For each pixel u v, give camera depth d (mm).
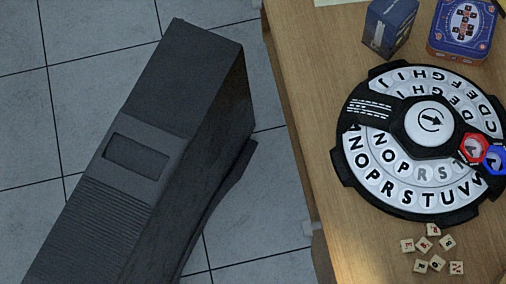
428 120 861
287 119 1745
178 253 1573
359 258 897
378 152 890
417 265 874
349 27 1000
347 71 979
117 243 1236
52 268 1228
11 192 1794
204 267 1707
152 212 1260
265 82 1851
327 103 965
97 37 1921
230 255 1713
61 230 1258
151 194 1261
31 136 1840
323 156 942
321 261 1361
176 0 1943
